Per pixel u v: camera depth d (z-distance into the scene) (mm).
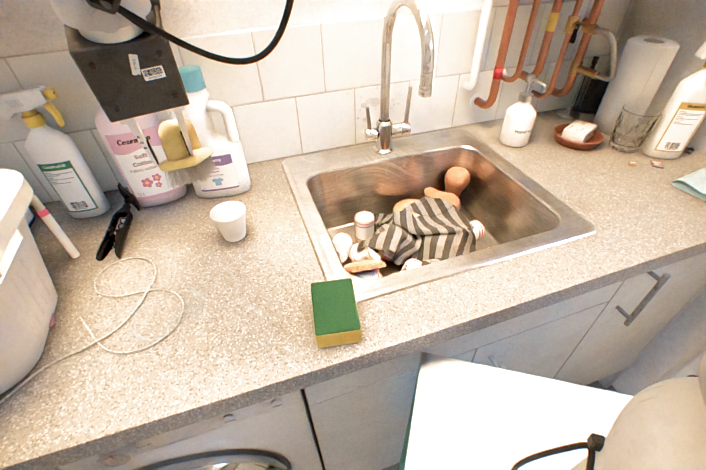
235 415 583
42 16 614
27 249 509
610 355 1079
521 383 553
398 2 657
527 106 886
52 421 439
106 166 799
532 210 787
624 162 874
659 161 874
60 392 467
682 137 838
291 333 529
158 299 584
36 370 492
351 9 769
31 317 493
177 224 732
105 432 428
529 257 634
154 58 329
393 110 948
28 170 751
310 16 752
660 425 231
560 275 600
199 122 680
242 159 767
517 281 593
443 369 575
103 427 432
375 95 905
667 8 911
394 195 980
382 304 565
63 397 462
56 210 784
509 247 651
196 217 748
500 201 882
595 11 871
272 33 741
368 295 574
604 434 493
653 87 890
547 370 961
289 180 839
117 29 278
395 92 917
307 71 814
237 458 667
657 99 987
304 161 908
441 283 594
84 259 661
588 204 747
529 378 559
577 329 835
